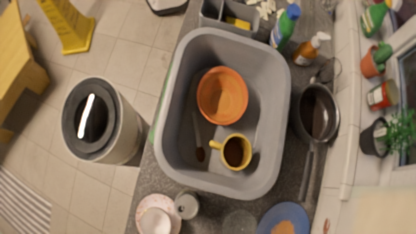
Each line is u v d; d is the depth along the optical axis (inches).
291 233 24.30
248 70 26.66
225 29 26.52
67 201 58.14
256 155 25.42
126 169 60.72
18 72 44.98
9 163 59.18
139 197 25.34
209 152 26.35
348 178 19.45
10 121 62.22
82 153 24.51
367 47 22.61
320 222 23.37
